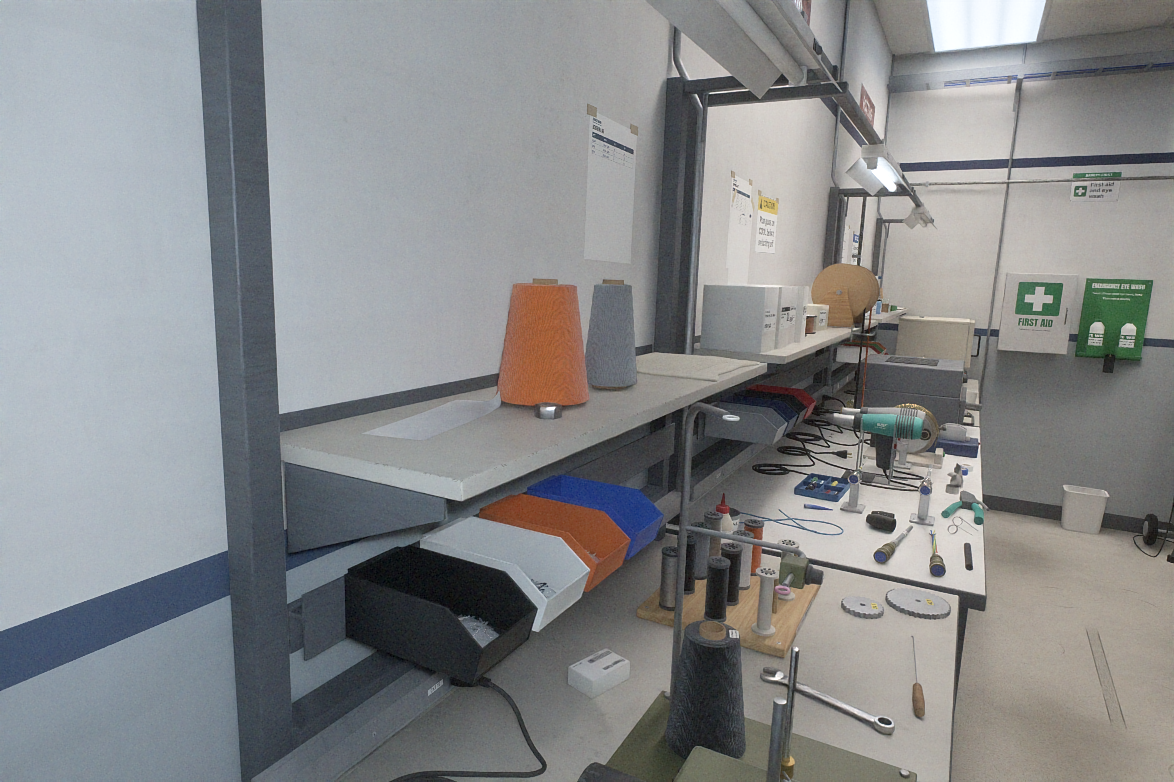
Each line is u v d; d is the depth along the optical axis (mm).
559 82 1202
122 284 620
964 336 4384
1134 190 4318
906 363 3008
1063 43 4386
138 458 649
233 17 631
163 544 679
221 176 654
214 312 686
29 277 559
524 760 942
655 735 983
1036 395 4705
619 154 1422
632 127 1459
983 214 4710
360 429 800
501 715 1035
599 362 1112
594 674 1094
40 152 556
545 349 929
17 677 582
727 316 1760
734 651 916
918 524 1907
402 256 919
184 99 650
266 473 713
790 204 2727
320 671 872
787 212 2699
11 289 549
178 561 694
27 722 592
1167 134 4210
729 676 912
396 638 760
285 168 752
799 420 2040
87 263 594
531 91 1132
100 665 639
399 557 860
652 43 1503
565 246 1278
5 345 550
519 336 937
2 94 531
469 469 655
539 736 991
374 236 872
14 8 532
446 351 1017
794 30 1002
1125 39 4243
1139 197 4311
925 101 4782
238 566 722
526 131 1132
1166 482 4437
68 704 619
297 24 745
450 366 1029
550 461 753
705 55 1778
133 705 670
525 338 933
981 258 4750
